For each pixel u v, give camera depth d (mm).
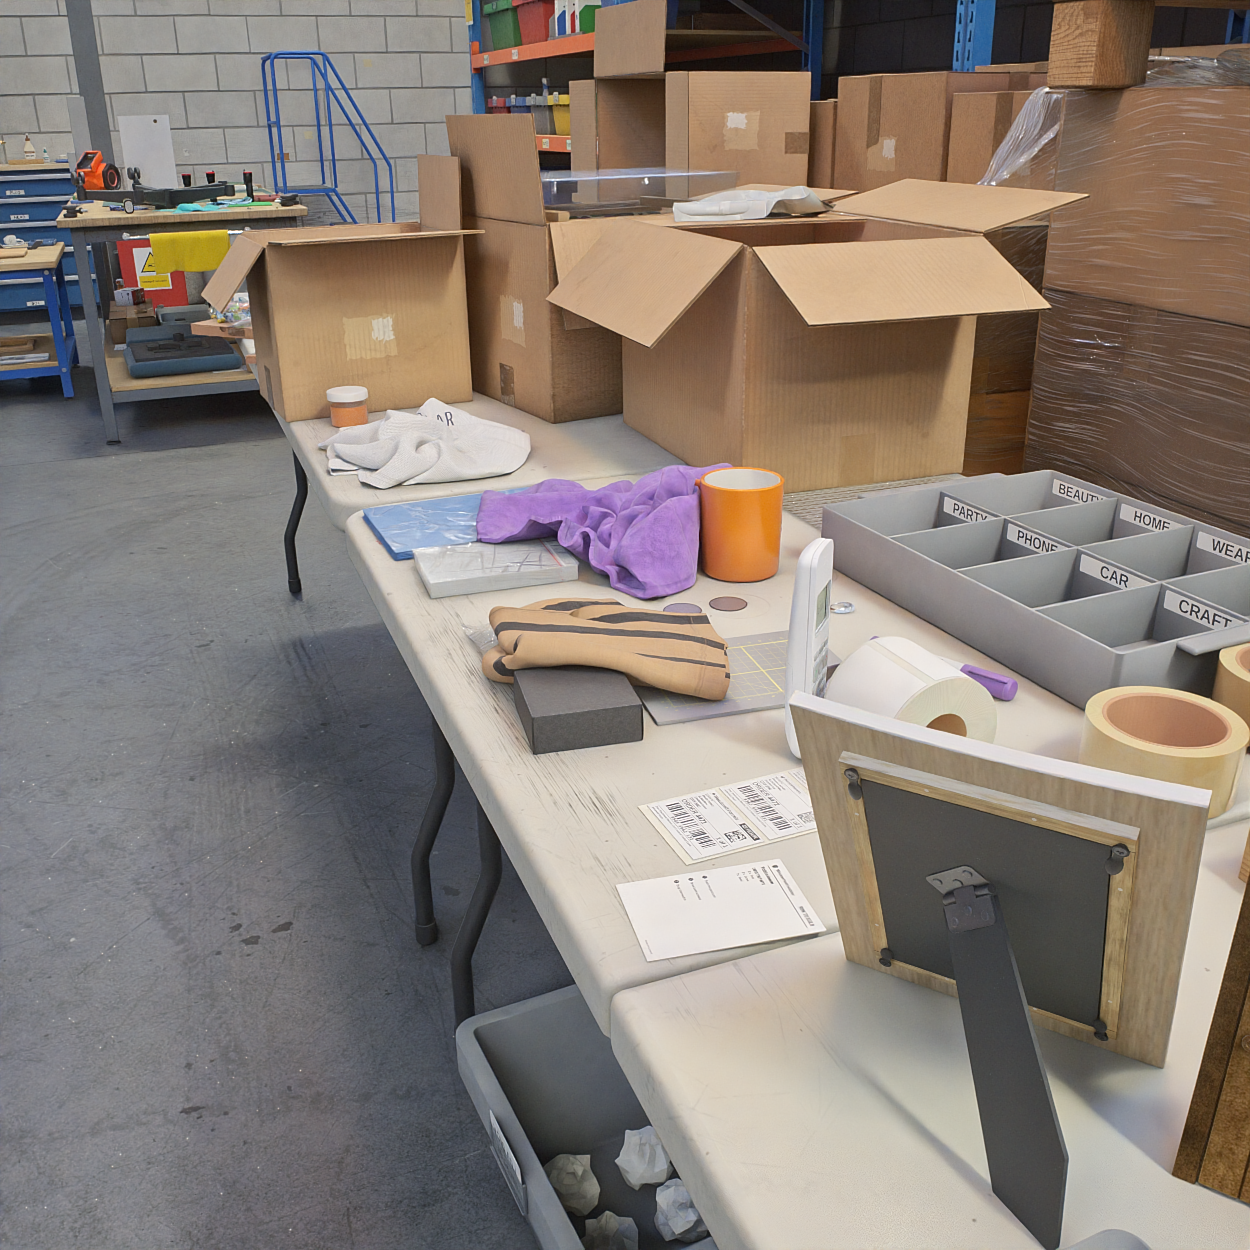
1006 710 932
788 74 2731
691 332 1512
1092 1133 545
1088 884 490
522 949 1834
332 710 2579
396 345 1868
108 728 2514
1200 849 450
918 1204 511
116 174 5781
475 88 8227
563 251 1703
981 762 476
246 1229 1371
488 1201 1405
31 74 7431
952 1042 601
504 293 1847
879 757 508
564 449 1668
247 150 8031
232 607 3127
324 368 1834
